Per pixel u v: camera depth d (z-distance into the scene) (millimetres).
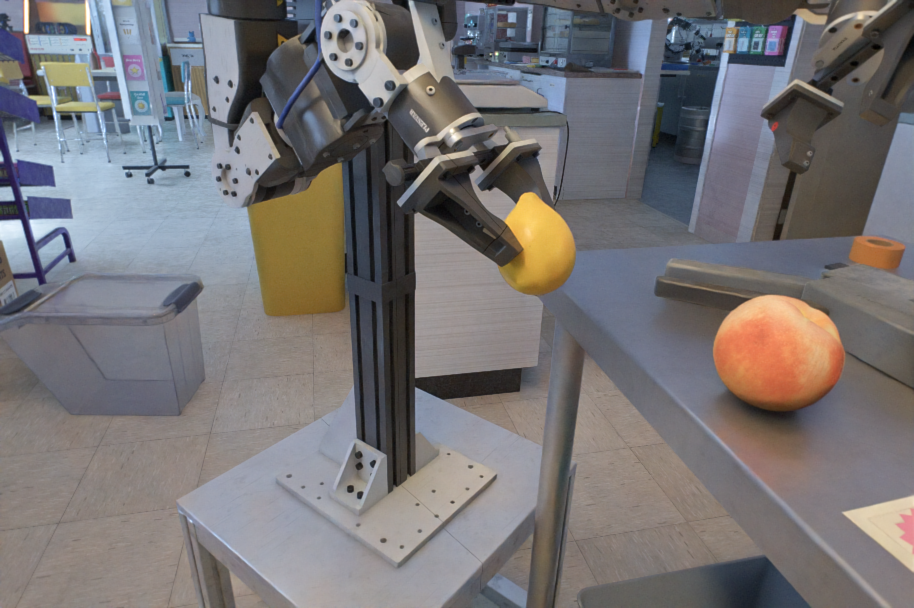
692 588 865
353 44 417
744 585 890
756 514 331
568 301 568
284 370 2087
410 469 877
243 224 3682
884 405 402
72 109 5143
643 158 4441
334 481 869
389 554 748
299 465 899
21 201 2514
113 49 4335
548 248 401
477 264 1760
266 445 1702
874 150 3180
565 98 4160
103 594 1239
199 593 904
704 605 885
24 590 1243
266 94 511
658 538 1418
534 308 1866
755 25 3089
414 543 766
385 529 786
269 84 504
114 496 1501
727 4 550
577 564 1341
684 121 5920
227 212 3921
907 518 304
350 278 745
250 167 543
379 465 811
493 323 1855
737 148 3313
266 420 1813
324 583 718
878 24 407
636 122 4333
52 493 1505
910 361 421
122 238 3374
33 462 1611
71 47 7399
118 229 3525
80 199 4129
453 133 405
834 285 496
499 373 1949
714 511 1505
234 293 2697
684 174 5471
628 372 463
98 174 4863
